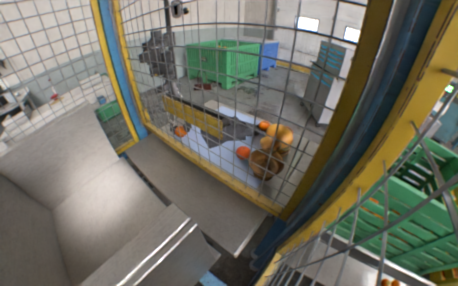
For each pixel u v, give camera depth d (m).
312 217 0.239
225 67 2.557
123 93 0.564
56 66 1.356
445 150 0.272
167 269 0.136
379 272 0.050
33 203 0.279
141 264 0.112
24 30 0.833
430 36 0.051
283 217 0.386
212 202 0.457
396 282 0.463
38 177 0.298
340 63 1.454
